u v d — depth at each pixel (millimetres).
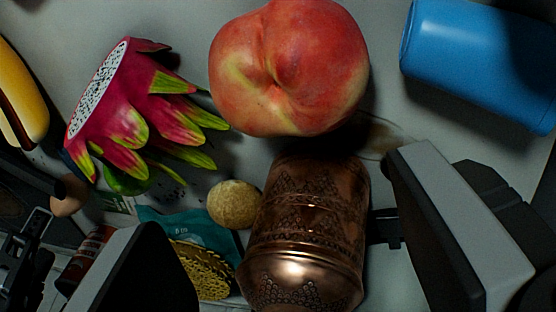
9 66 309
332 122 222
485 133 290
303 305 259
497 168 311
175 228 453
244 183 377
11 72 312
